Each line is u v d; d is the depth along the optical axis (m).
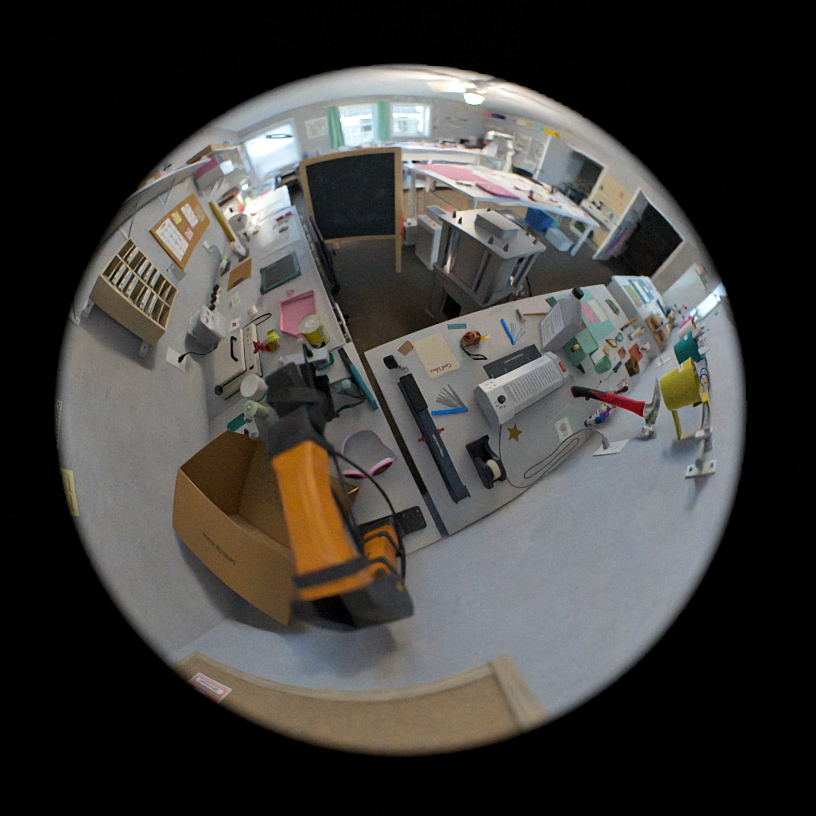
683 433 0.150
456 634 0.172
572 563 0.187
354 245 1.835
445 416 0.626
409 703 0.058
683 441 0.140
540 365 0.582
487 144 1.246
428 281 1.678
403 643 0.182
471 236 0.732
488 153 1.469
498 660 0.090
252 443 0.582
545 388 0.563
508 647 0.110
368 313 1.595
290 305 0.732
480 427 0.617
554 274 1.781
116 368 0.184
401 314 1.589
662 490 0.134
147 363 0.331
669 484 0.125
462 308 1.203
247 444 0.557
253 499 0.562
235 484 0.526
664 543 0.066
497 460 0.534
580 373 0.660
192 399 0.561
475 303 1.057
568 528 0.272
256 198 1.281
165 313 0.371
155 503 0.252
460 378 0.653
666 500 0.112
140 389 0.294
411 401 0.571
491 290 0.938
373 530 0.415
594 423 0.559
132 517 0.149
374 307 1.609
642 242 1.455
